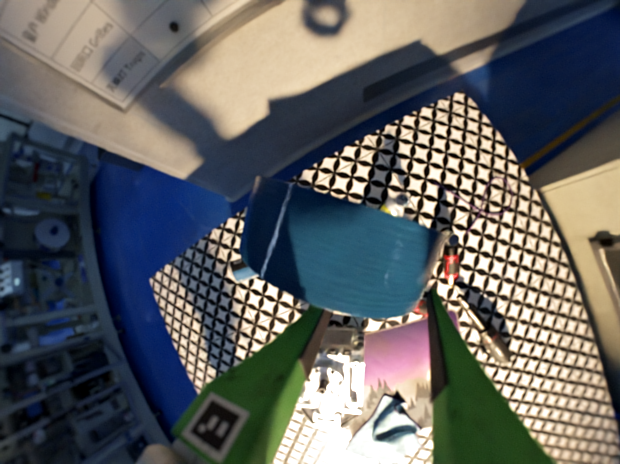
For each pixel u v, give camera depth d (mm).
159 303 650
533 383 336
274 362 72
